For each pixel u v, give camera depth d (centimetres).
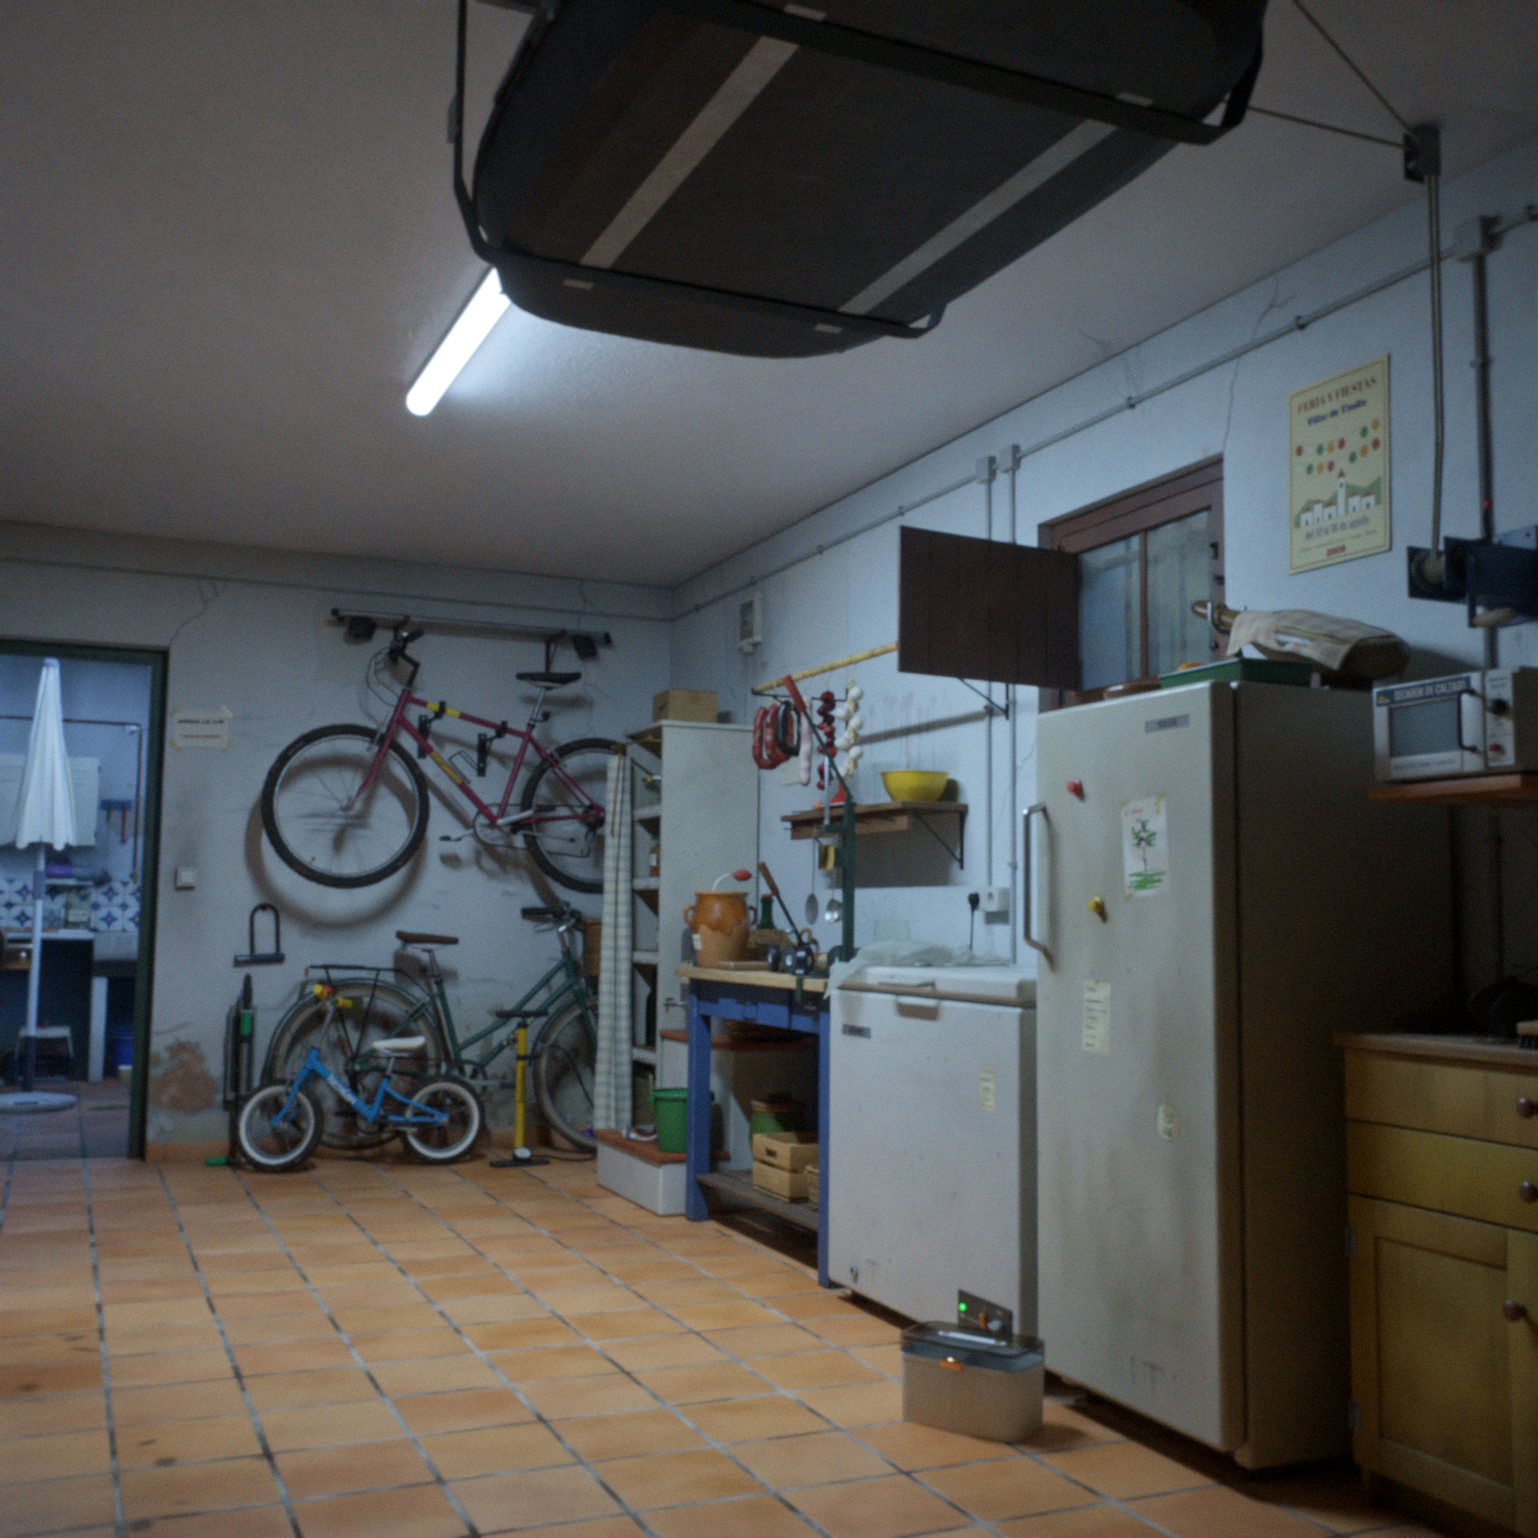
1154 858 300.8
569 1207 539.6
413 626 675.5
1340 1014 293.9
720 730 621.5
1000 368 435.9
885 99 183.8
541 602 706.6
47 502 591.9
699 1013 521.9
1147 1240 297.2
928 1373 311.6
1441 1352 256.1
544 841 698.3
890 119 188.4
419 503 585.6
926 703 508.8
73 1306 397.0
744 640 641.8
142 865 643.0
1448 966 305.6
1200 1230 283.7
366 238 357.6
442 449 517.4
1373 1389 268.1
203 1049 635.0
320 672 665.3
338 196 336.9
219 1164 616.6
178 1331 374.2
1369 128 301.2
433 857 678.1
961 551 424.9
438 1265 448.0
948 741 494.9
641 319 253.2
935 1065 370.7
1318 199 331.1
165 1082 628.3
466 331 394.6
